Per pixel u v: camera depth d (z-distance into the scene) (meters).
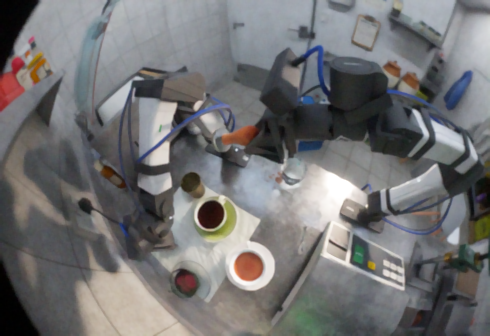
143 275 0.314
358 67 0.139
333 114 0.203
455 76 1.187
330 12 1.048
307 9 1.082
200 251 0.451
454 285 0.233
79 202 0.245
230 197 0.552
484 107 0.589
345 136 0.208
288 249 0.467
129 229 0.239
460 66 0.988
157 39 1.078
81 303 0.071
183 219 0.501
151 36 0.997
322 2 0.994
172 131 0.242
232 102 2.200
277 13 1.255
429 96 2.171
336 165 1.695
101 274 0.183
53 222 0.121
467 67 0.804
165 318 0.235
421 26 0.574
